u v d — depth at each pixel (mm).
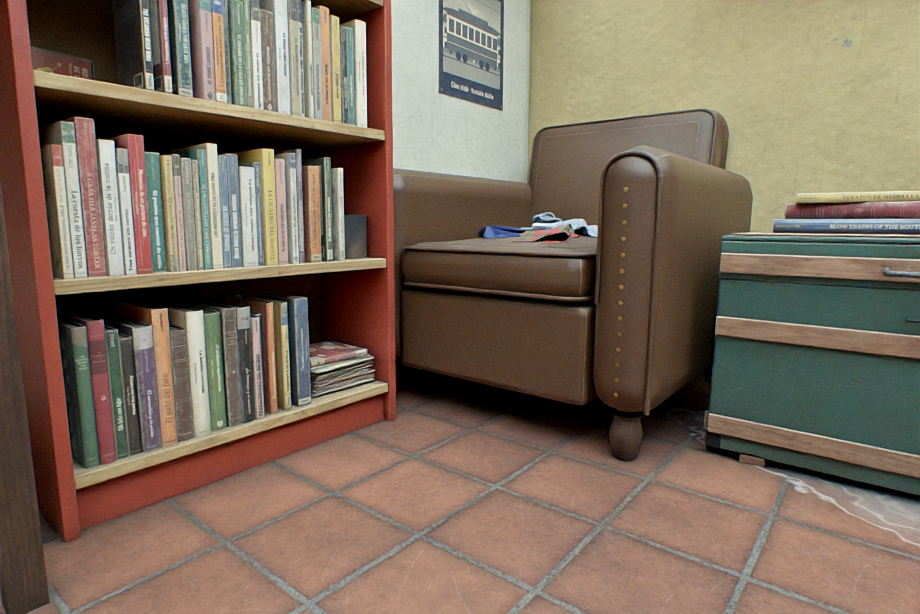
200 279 908
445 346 1305
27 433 626
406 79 1563
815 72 1477
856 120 1431
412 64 1575
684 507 886
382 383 1271
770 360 999
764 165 1582
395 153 1557
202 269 923
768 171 1577
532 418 1305
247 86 956
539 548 776
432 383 1594
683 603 659
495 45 1867
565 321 1091
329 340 1399
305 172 1075
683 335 1067
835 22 1436
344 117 1121
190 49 910
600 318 1033
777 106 1544
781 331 975
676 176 961
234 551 768
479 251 1195
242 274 965
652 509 881
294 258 1065
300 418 1091
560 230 1246
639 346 986
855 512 865
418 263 1311
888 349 877
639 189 951
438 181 1485
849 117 1440
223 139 1160
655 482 974
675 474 1005
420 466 1045
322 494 935
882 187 1411
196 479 951
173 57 874
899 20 1352
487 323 1217
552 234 1226
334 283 1361
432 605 659
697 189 1051
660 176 934
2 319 598
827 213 1021
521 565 737
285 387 1076
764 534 805
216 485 964
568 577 711
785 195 1556
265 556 757
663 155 955
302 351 1094
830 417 947
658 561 743
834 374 936
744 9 1569
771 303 988
